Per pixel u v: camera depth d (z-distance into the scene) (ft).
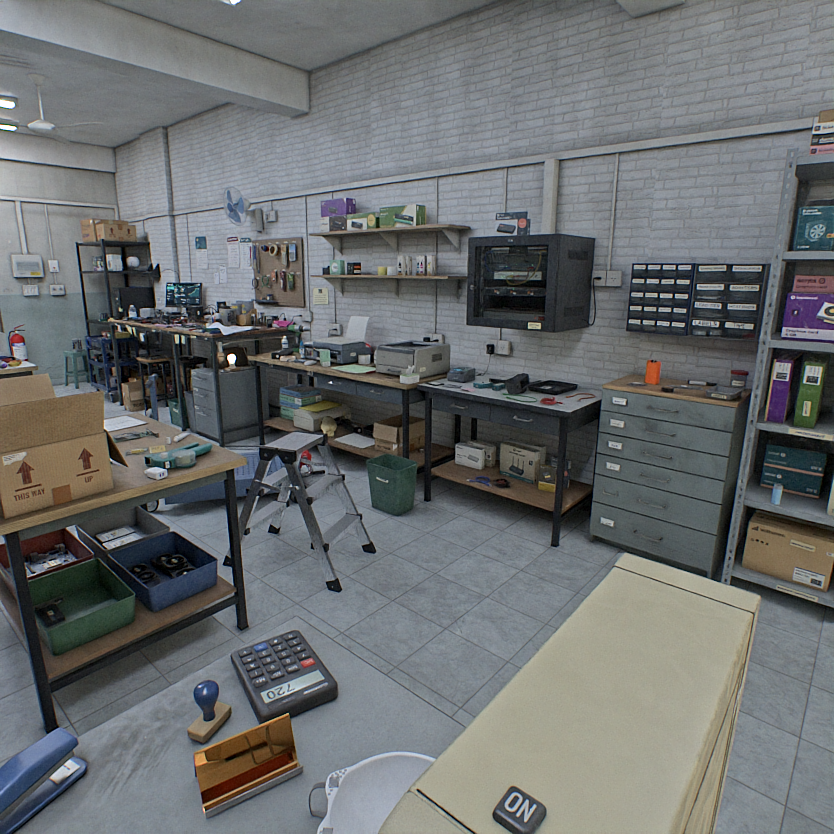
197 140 18.083
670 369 9.449
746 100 8.022
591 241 9.780
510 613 7.568
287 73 13.556
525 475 10.634
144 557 7.410
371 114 12.874
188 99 16.201
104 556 7.220
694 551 8.396
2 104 15.795
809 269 7.894
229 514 6.738
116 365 18.710
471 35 10.792
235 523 6.795
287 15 10.877
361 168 13.392
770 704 5.922
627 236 9.525
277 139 15.319
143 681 6.182
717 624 1.121
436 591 8.089
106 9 10.334
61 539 7.788
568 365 10.707
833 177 7.388
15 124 13.933
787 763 5.183
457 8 10.574
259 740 1.838
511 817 0.701
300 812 1.709
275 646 2.415
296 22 11.187
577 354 10.542
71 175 21.608
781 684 6.217
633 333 9.761
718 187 8.472
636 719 0.877
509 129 10.625
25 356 20.988
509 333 11.460
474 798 0.741
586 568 8.748
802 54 7.493
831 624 7.305
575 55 9.538
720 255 8.626
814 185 7.677
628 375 9.730
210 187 18.042
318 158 14.343
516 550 9.318
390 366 11.574
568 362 10.696
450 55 11.188
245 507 8.401
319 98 13.928
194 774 1.834
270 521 10.310
